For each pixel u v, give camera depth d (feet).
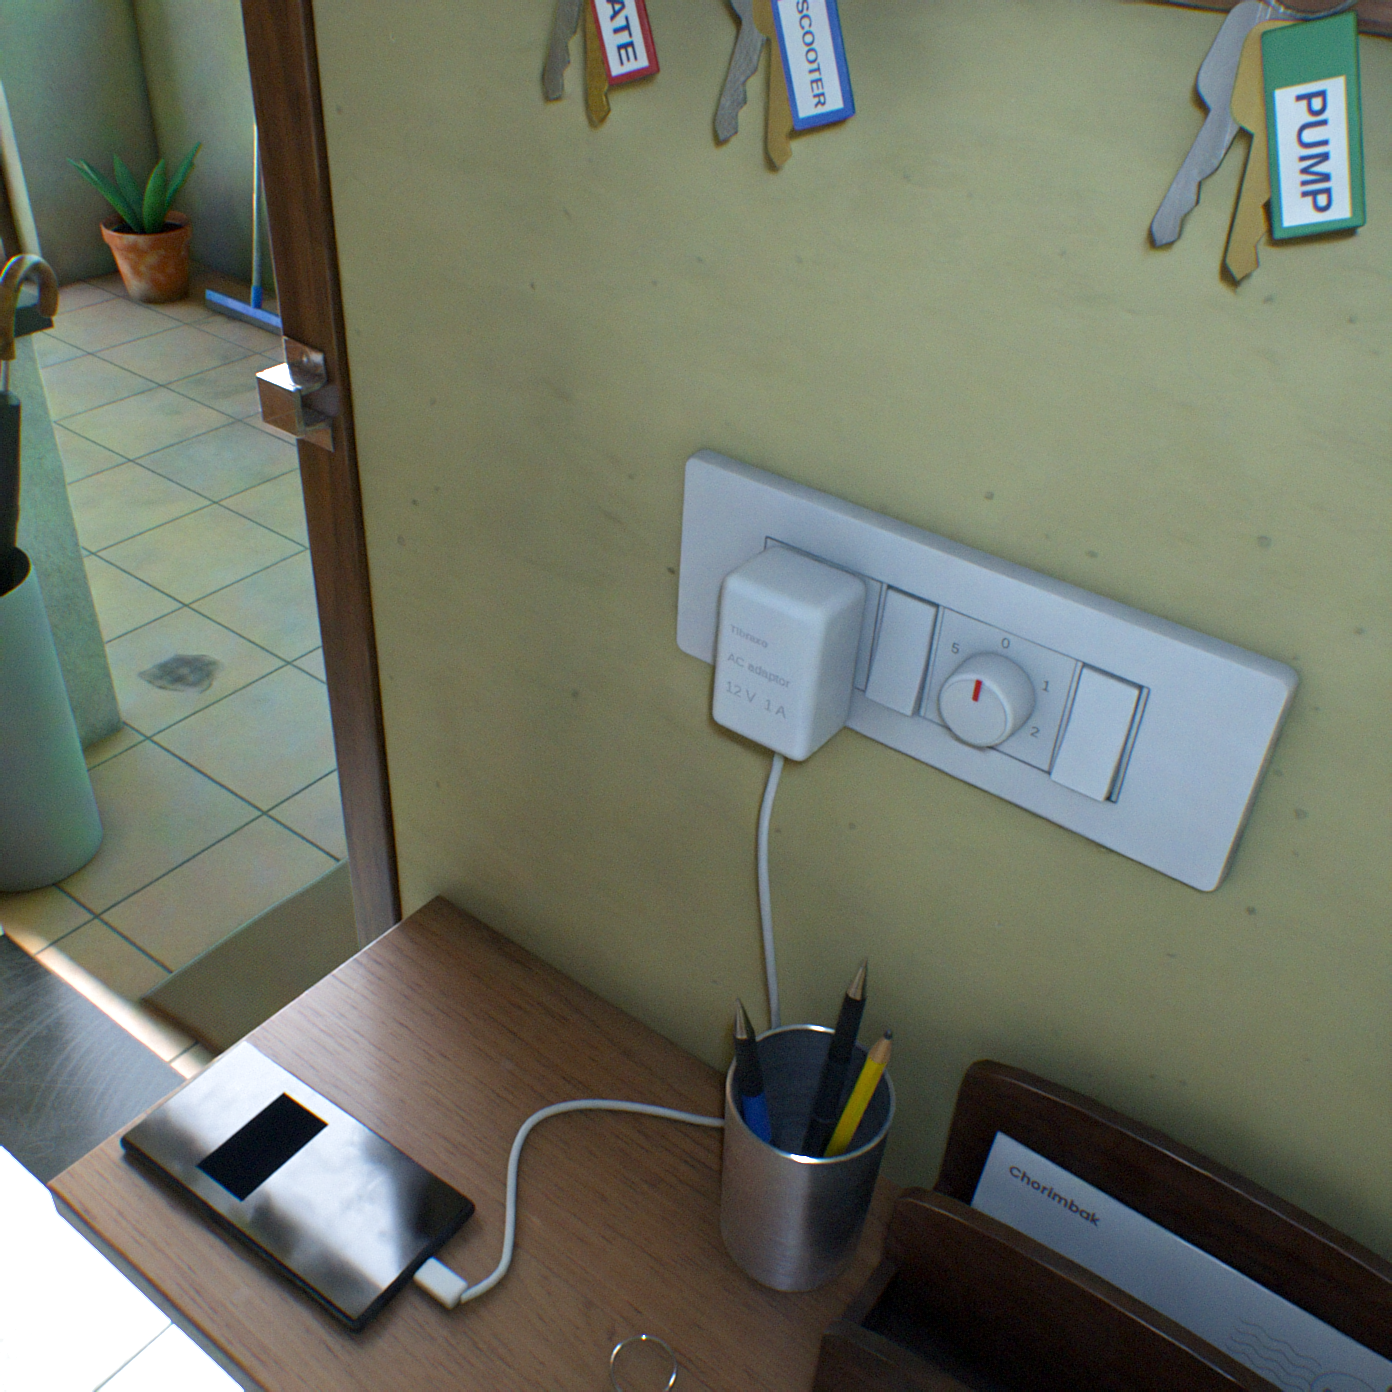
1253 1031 1.559
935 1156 2.001
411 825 2.483
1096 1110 1.671
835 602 1.518
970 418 1.430
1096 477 1.374
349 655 2.332
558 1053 2.246
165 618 8.670
